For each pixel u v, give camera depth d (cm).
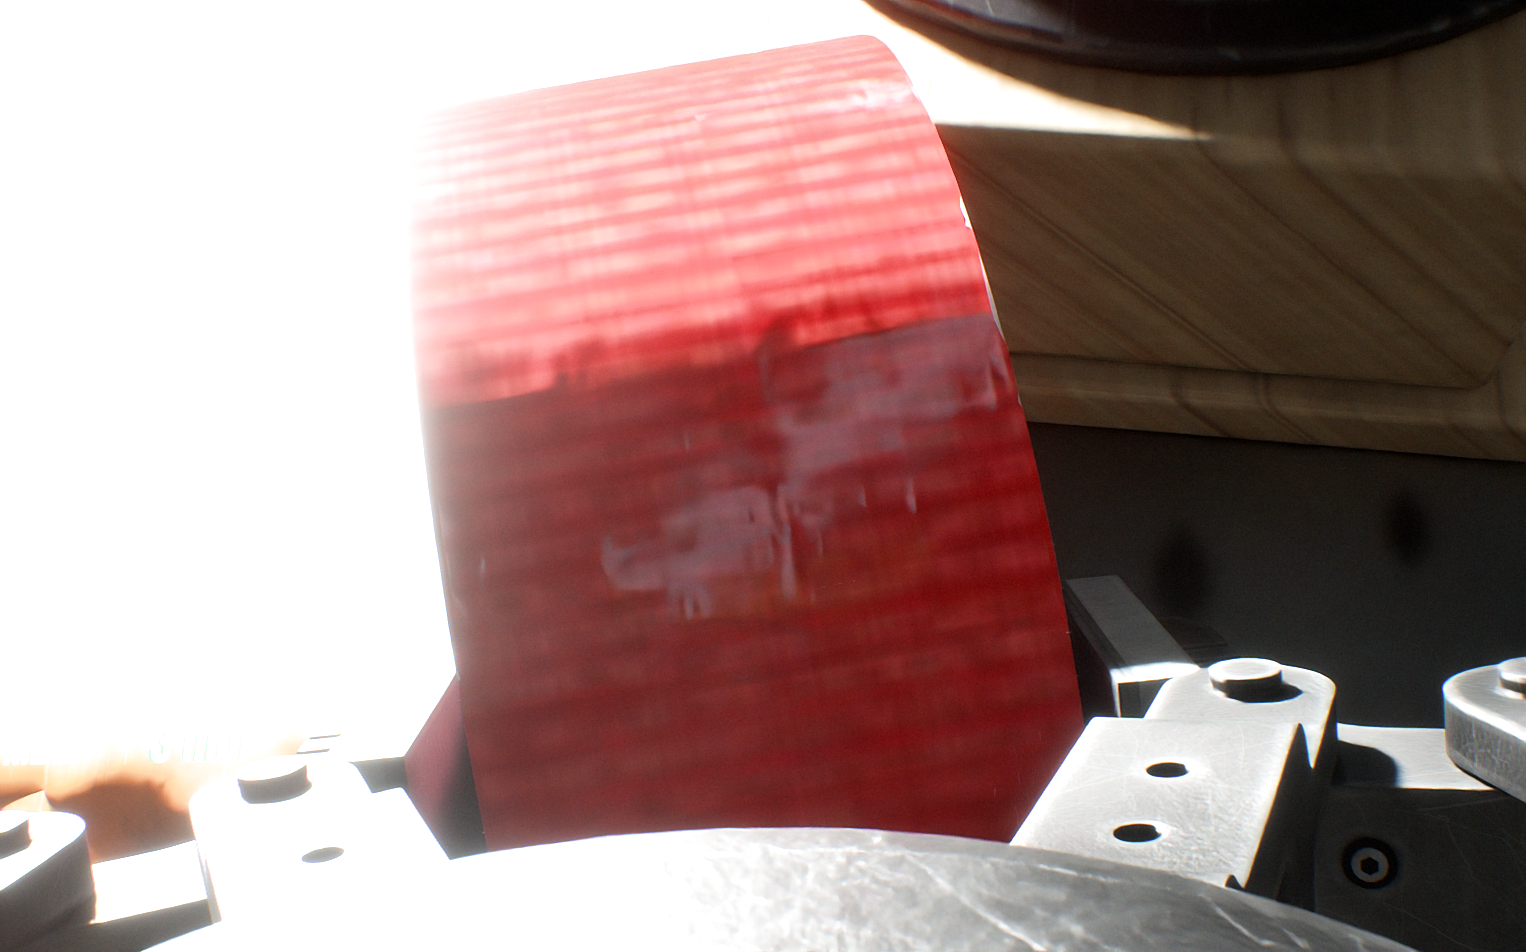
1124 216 24.7
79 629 27.8
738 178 15.6
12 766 24.3
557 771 13.9
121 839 24.2
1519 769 10.8
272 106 33.0
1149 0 23.8
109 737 24.4
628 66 31.8
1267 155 23.3
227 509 28.8
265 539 28.5
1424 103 23.5
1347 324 26.2
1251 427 28.1
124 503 28.9
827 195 15.4
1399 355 26.7
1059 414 28.5
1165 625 15.8
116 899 12.0
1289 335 26.6
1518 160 23.0
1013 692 14.1
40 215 32.1
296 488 28.9
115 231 31.9
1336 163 23.2
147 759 24.2
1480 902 11.4
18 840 11.8
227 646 27.5
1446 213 23.8
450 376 14.5
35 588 28.2
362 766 13.2
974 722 14.1
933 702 14.0
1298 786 9.9
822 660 14.0
